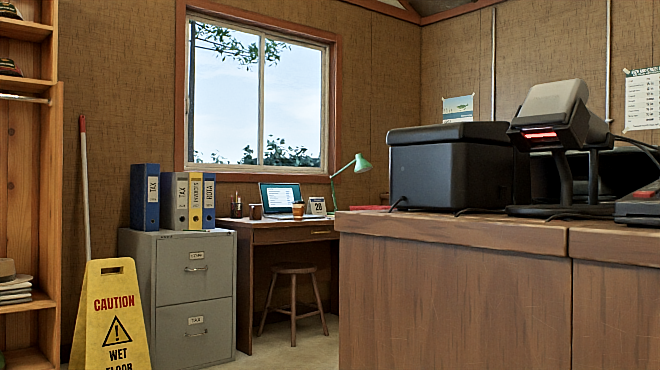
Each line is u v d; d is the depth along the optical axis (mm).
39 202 2626
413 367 654
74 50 2742
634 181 831
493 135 742
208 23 3307
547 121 616
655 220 472
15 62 2416
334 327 3462
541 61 3658
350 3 3991
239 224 2942
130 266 2400
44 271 2512
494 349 564
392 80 4302
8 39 2538
